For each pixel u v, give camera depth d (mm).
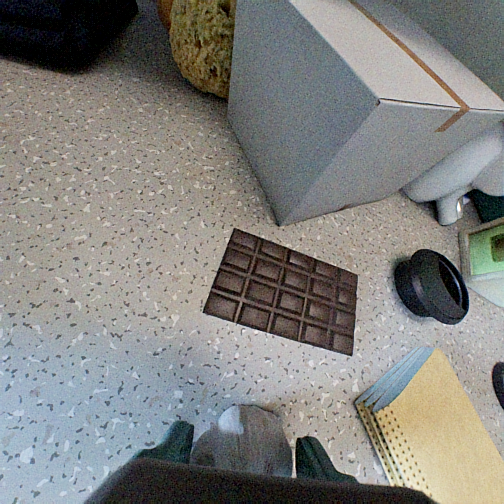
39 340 90
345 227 169
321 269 140
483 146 149
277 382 110
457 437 107
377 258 166
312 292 132
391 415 100
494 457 111
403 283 152
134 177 136
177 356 103
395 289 158
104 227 118
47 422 80
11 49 141
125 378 93
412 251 181
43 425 79
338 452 104
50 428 79
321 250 153
